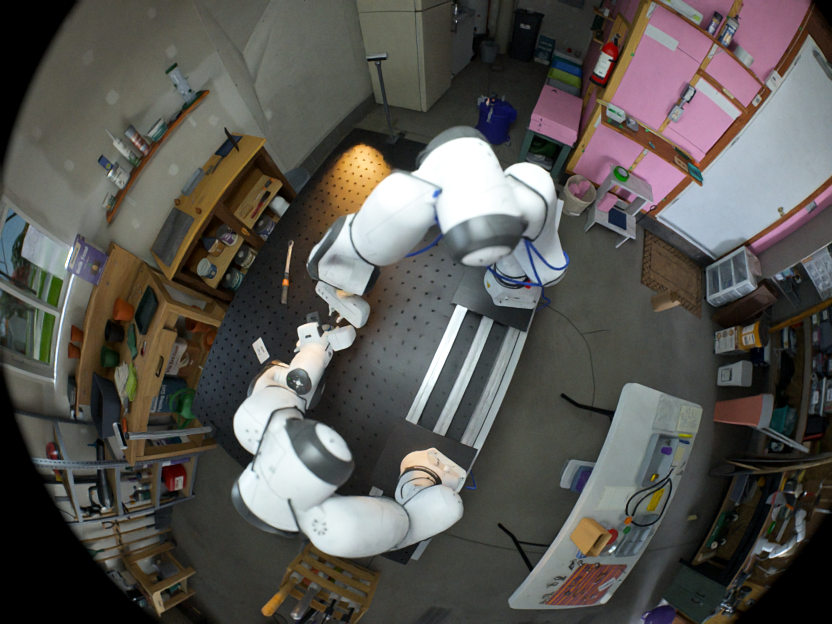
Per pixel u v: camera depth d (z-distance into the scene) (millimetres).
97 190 410
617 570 439
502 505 1193
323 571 737
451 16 1748
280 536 974
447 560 1009
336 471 238
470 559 1011
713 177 1122
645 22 652
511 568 956
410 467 608
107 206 473
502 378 859
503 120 1933
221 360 839
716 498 862
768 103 424
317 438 254
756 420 735
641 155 1413
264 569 763
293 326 915
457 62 2596
